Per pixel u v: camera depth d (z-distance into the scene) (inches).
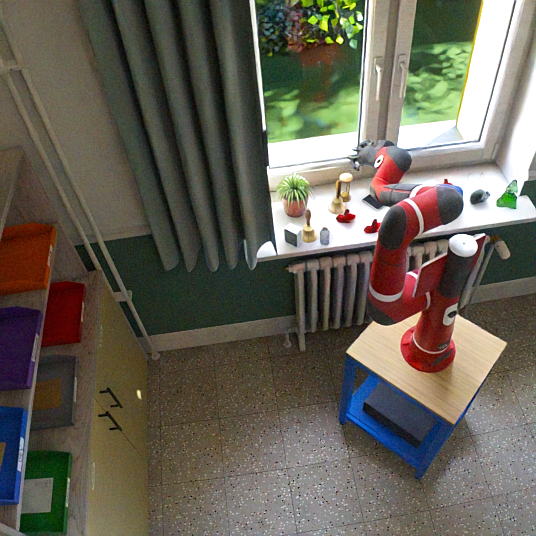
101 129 68.02
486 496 87.56
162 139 63.21
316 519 87.96
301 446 96.62
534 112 78.86
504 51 76.69
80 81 62.19
